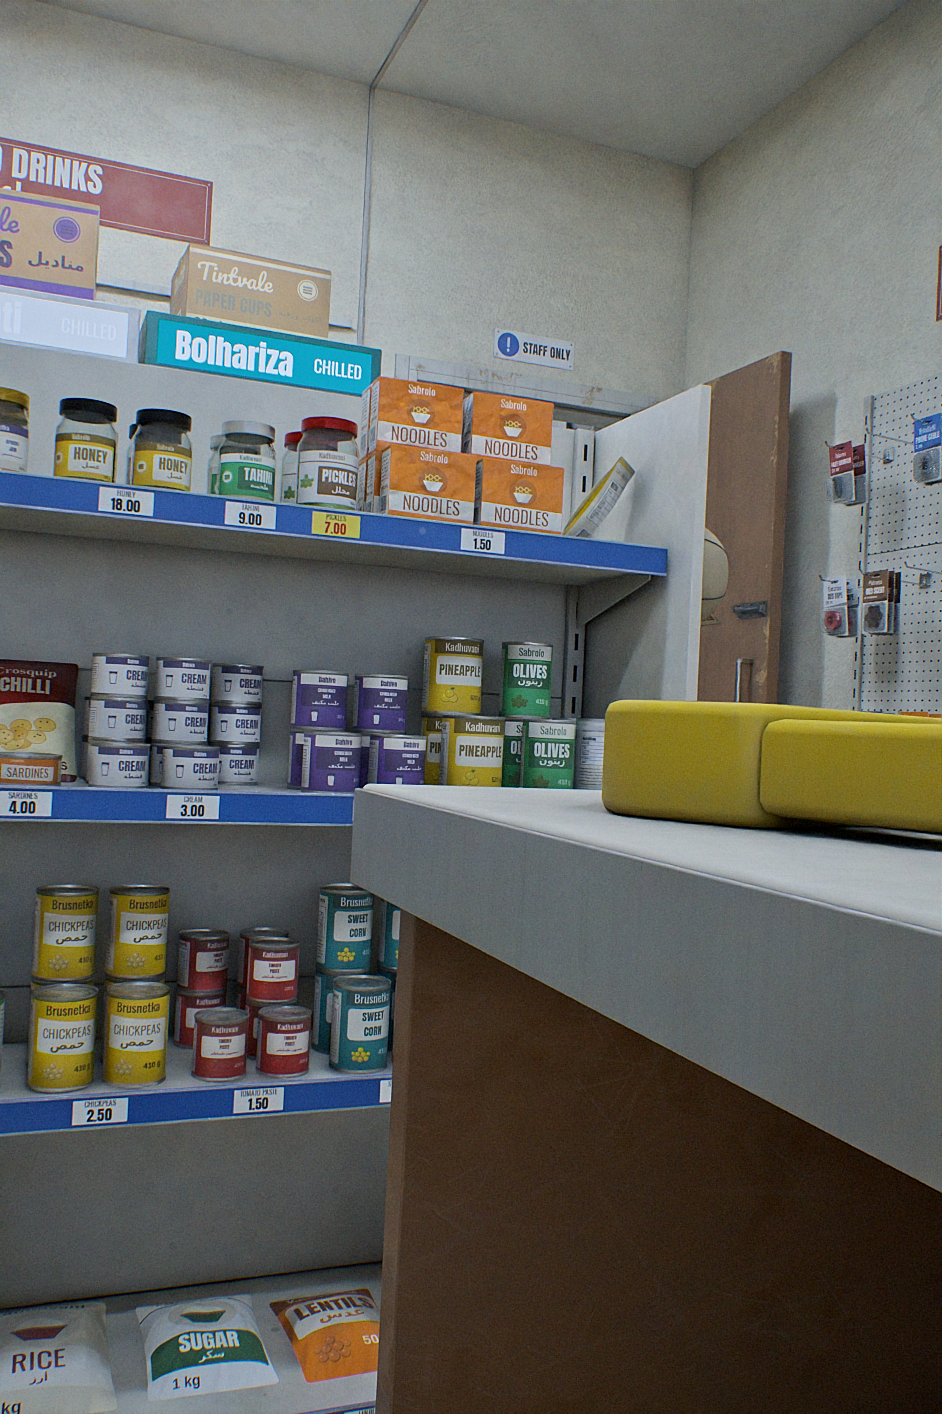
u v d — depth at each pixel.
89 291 3.053
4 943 1.557
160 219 3.572
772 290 3.776
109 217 3.518
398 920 1.607
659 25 3.413
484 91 3.815
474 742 1.555
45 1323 1.418
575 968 0.272
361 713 1.603
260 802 1.426
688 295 4.255
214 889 1.657
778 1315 0.488
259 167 3.686
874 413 3.213
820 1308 0.495
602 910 0.261
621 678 1.750
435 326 3.901
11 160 3.418
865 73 3.405
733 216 4.010
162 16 3.489
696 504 1.585
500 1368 0.442
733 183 4.021
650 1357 0.465
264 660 1.683
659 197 4.211
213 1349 1.388
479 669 1.667
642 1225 0.464
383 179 3.834
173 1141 1.637
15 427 1.354
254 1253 1.679
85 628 1.593
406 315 3.864
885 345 3.264
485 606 1.807
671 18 3.377
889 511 3.137
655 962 0.239
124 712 1.464
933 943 0.168
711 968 0.220
